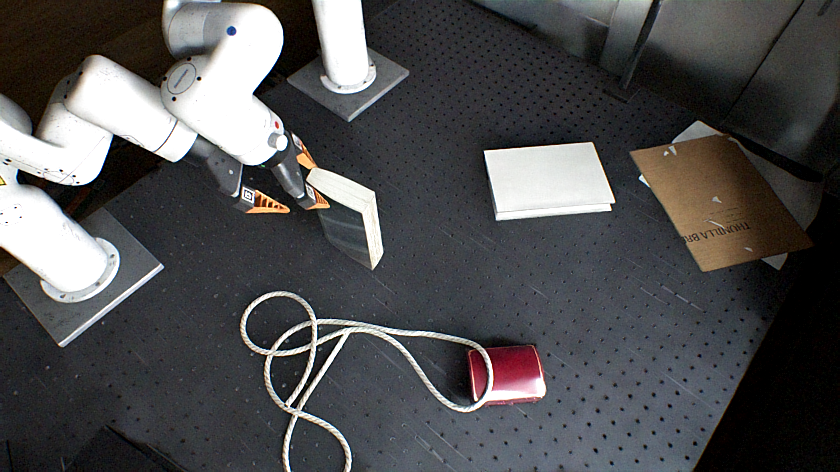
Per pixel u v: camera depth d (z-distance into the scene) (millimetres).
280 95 1142
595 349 817
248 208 701
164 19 583
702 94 1414
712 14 1264
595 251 913
